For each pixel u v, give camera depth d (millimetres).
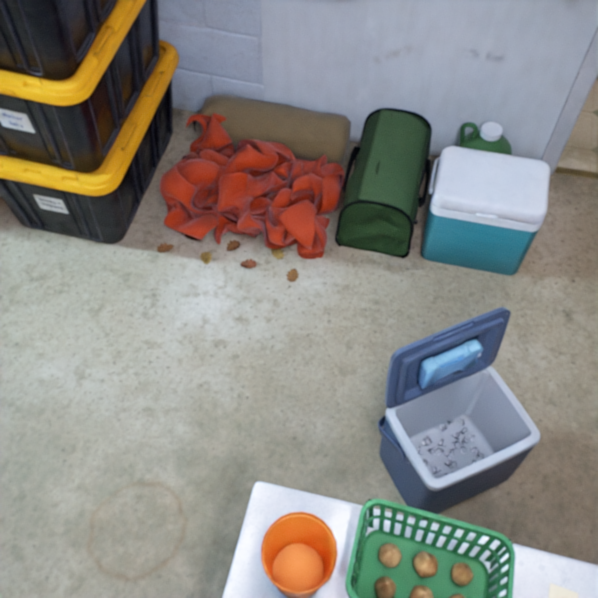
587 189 2870
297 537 1309
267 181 2654
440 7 2453
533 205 2358
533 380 2383
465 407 2222
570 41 2455
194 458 2198
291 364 2391
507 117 2741
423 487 1908
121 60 2349
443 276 2615
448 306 2541
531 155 2859
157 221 2725
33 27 1909
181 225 2670
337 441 2240
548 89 2612
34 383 2329
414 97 2758
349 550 1325
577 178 2903
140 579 2002
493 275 2623
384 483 2169
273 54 2747
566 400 2345
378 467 2197
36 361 2374
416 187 2591
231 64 2824
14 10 1886
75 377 2344
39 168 2352
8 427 2243
